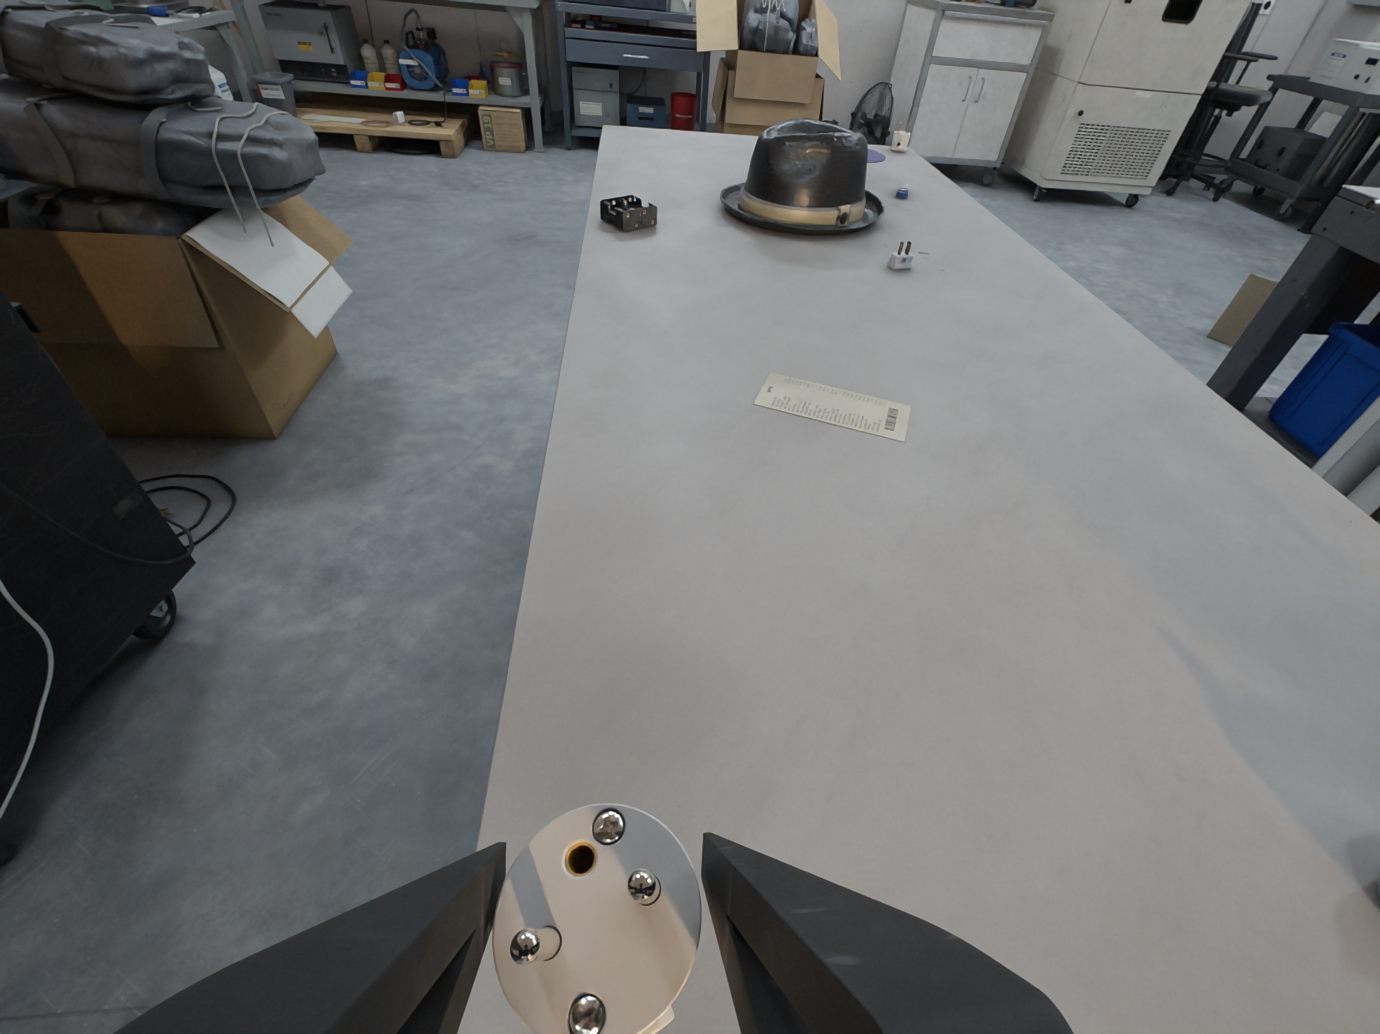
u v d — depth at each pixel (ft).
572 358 2.037
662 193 3.400
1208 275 11.854
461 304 8.485
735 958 0.348
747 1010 0.326
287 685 4.213
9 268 4.781
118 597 3.710
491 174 12.809
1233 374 5.955
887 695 1.204
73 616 3.451
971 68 13.578
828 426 1.868
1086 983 0.886
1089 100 13.121
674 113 14.649
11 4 4.522
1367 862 1.044
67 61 4.420
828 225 3.146
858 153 3.068
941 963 0.236
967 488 1.702
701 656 1.235
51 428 3.242
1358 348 5.233
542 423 6.637
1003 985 0.219
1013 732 1.168
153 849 3.440
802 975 0.258
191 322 5.127
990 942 0.913
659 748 1.089
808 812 1.029
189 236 4.864
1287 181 14.833
